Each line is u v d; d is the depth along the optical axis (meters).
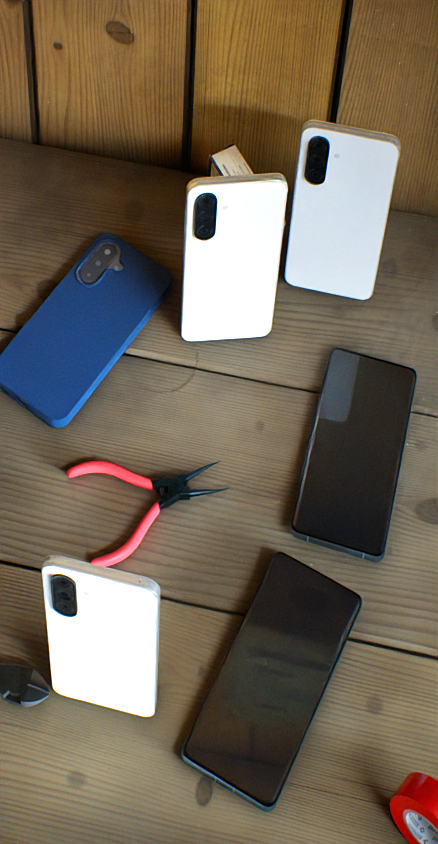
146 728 0.997
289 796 0.972
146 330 1.175
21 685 0.998
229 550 1.069
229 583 1.055
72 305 1.174
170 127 1.243
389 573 1.059
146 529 1.071
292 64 1.161
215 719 0.989
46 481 1.100
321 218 1.129
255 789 0.964
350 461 1.095
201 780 0.978
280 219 1.065
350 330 1.175
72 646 0.947
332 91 1.175
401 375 1.139
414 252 1.217
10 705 1.006
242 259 1.096
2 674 1.002
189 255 1.088
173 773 0.980
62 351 1.150
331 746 0.990
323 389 1.132
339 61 1.178
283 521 1.082
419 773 0.928
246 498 1.092
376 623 1.038
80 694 0.999
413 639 1.032
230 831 0.959
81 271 1.192
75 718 1.001
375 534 1.061
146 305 1.174
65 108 1.254
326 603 1.032
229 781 0.967
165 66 1.193
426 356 1.161
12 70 1.234
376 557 1.052
